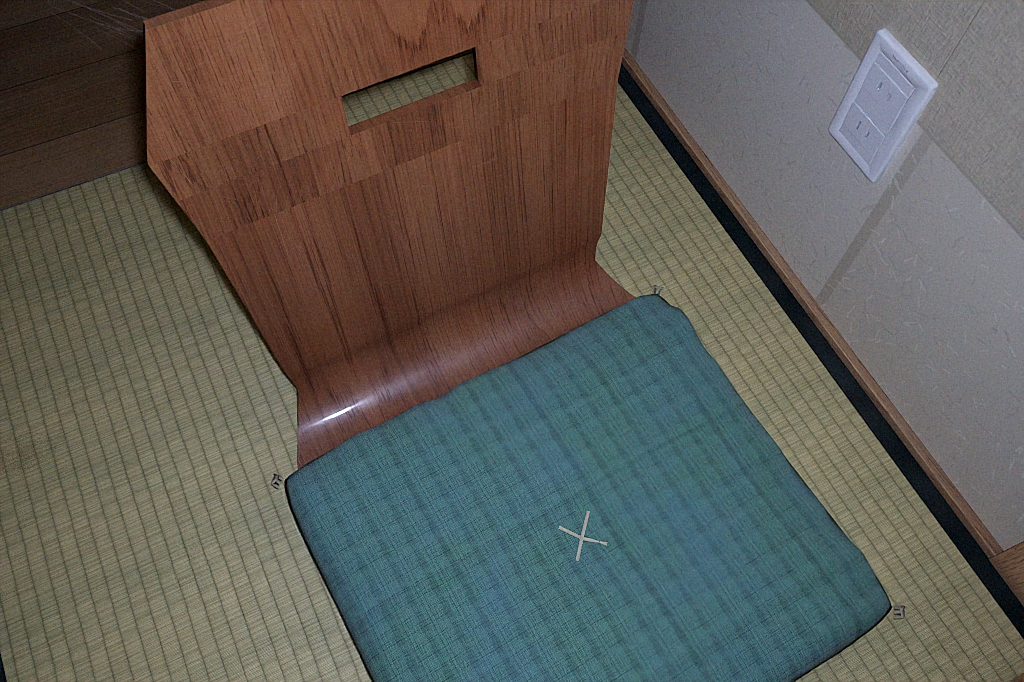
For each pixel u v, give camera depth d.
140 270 0.963
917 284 0.796
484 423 0.811
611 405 0.823
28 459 0.860
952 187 0.714
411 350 0.886
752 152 0.953
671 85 1.054
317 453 0.857
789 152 0.893
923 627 0.807
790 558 0.765
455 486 0.784
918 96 0.701
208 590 0.806
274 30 0.579
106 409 0.886
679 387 0.837
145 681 0.769
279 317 0.766
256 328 0.934
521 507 0.776
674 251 0.993
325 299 0.777
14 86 1.080
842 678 0.785
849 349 0.926
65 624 0.789
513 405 0.821
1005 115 0.642
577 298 0.937
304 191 0.683
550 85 0.728
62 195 1.007
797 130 0.868
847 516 0.854
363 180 0.704
